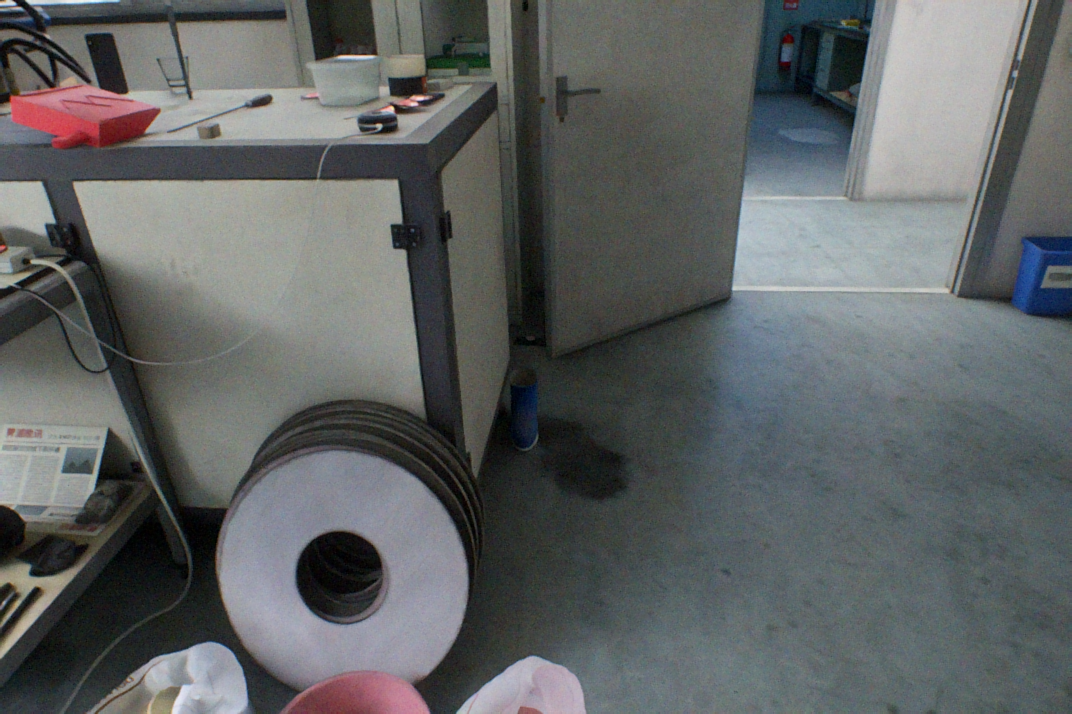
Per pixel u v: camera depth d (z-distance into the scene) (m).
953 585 1.772
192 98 1.951
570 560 1.889
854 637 1.643
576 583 1.816
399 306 1.472
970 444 2.291
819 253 3.881
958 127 4.466
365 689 1.456
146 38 3.159
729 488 2.133
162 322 1.551
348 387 1.579
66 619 1.763
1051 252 2.951
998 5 4.140
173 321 1.547
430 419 1.604
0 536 1.497
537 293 3.507
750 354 2.878
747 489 2.126
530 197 3.314
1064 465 2.181
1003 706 1.479
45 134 1.422
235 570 1.538
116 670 1.625
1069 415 2.420
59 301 1.376
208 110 1.767
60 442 1.702
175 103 1.897
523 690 1.361
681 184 2.915
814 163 5.697
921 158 4.575
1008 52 2.925
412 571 1.495
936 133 4.496
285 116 1.646
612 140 2.630
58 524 1.602
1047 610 1.695
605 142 2.616
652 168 2.793
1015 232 3.159
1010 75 2.899
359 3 2.975
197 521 1.829
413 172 1.343
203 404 1.644
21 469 1.691
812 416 2.463
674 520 2.015
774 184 5.171
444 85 1.978
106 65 2.049
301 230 1.415
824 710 1.483
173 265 1.482
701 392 2.628
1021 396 2.536
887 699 1.501
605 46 2.460
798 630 1.665
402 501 1.489
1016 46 2.849
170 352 1.585
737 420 2.456
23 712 1.537
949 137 4.499
